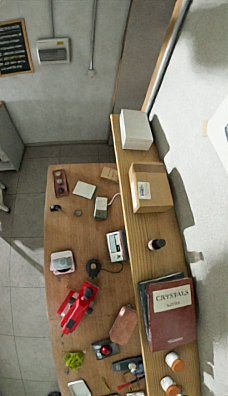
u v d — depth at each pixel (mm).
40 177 1968
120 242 860
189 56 350
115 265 881
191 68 357
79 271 832
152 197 470
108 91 1557
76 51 1079
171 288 377
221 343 265
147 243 483
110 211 1022
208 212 375
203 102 345
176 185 535
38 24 770
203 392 257
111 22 872
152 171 512
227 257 303
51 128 1931
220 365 242
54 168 1089
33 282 1426
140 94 1589
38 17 716
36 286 1414
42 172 2004
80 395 483
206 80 314
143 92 1565
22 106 1503
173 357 307
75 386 510
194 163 423
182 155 482
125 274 867
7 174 1899
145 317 363
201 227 404
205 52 286
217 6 187
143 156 632
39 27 795
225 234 314
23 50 934
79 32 918
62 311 642
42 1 606
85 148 2290
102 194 1064
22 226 1660
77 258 862
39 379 931
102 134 2209
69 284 790
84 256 875
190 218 458
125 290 825
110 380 560
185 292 376
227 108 272
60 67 1197
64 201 998
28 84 1275
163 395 262
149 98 635
